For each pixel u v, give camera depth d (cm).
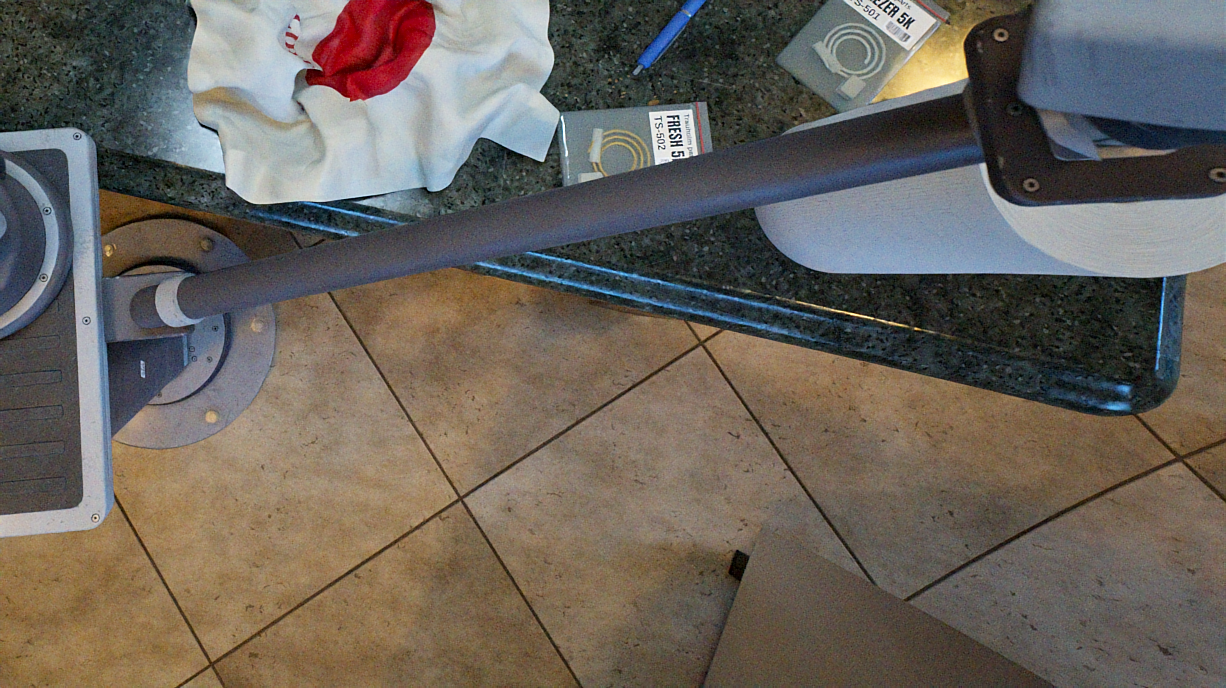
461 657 153.9
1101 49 21.3
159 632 154.7
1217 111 22.3
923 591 155.2
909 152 36.0
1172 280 72.5
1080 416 158.5
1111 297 71.3
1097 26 21.0
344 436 158.5
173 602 155.3
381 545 156.2
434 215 72.4
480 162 72.9
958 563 155.6
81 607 155.3
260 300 55.1
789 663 129.2
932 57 73.7
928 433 158.1
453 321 160.8
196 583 155.6
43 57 74.2
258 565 155.9
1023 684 100.4
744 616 141.9
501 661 153.8
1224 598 155.4
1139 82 22.0
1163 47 20.6
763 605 138.9
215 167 73.0
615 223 42.6
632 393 159.1
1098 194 32.9
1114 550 156.0
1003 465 157.5
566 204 43.7
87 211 65.4
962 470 157.4
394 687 153.4
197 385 148.9
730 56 73.9
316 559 156.0
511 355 160.0
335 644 154.3
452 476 157.6
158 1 74.8
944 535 156.1
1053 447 157.8
